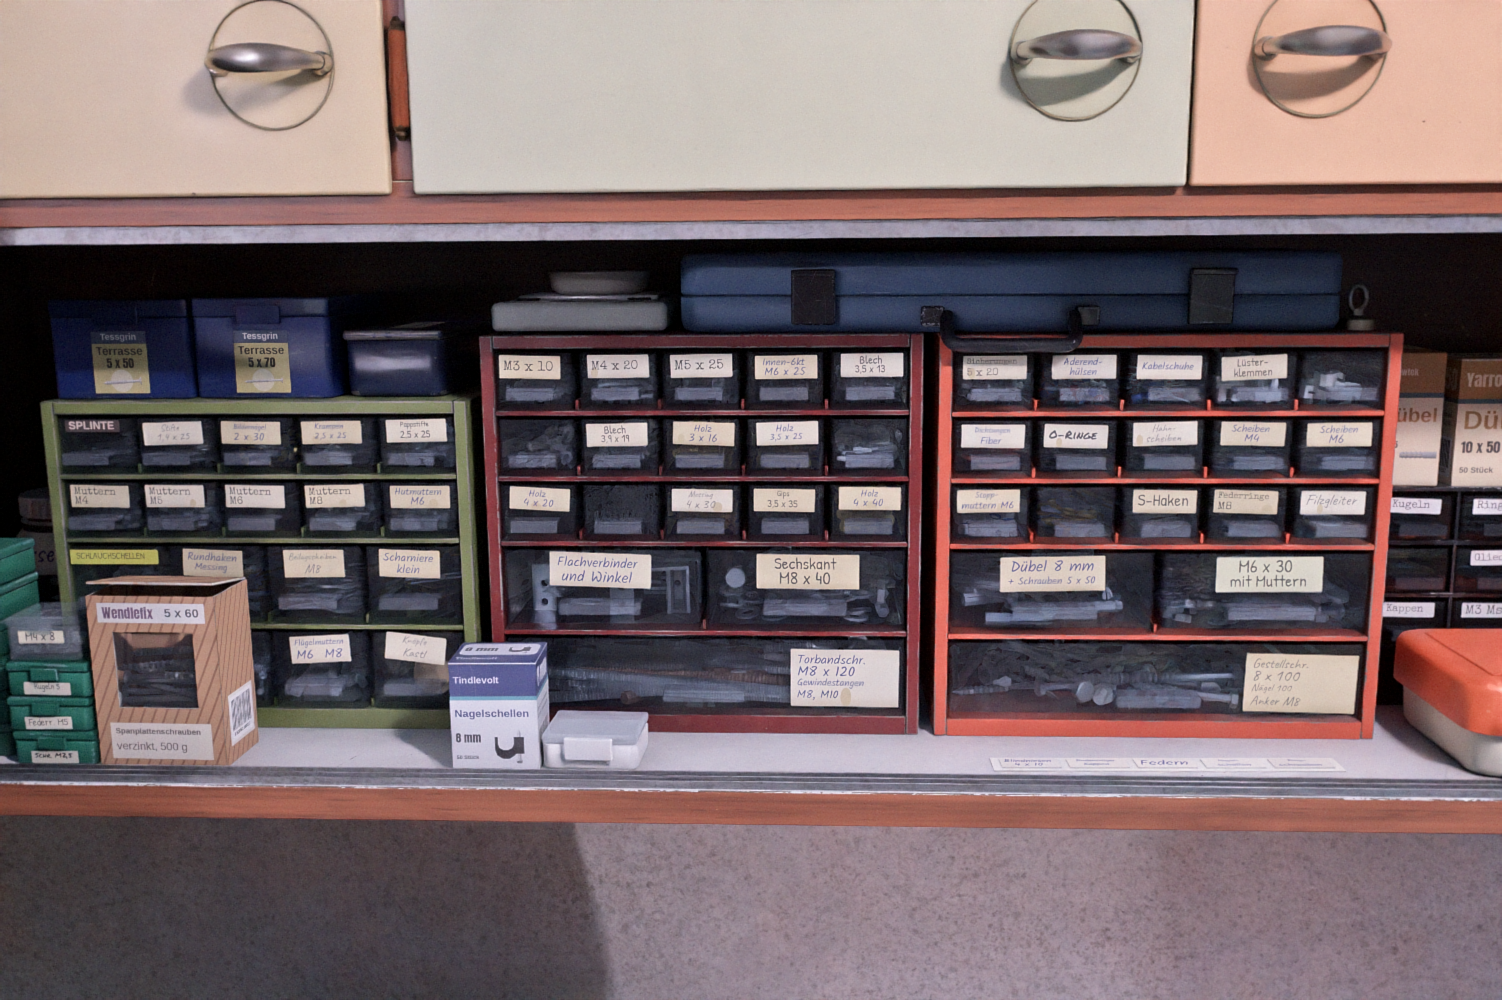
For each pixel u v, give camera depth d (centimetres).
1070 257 79.8
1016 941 112.2
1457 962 110.7
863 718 84.6
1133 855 110.4
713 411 81.7
